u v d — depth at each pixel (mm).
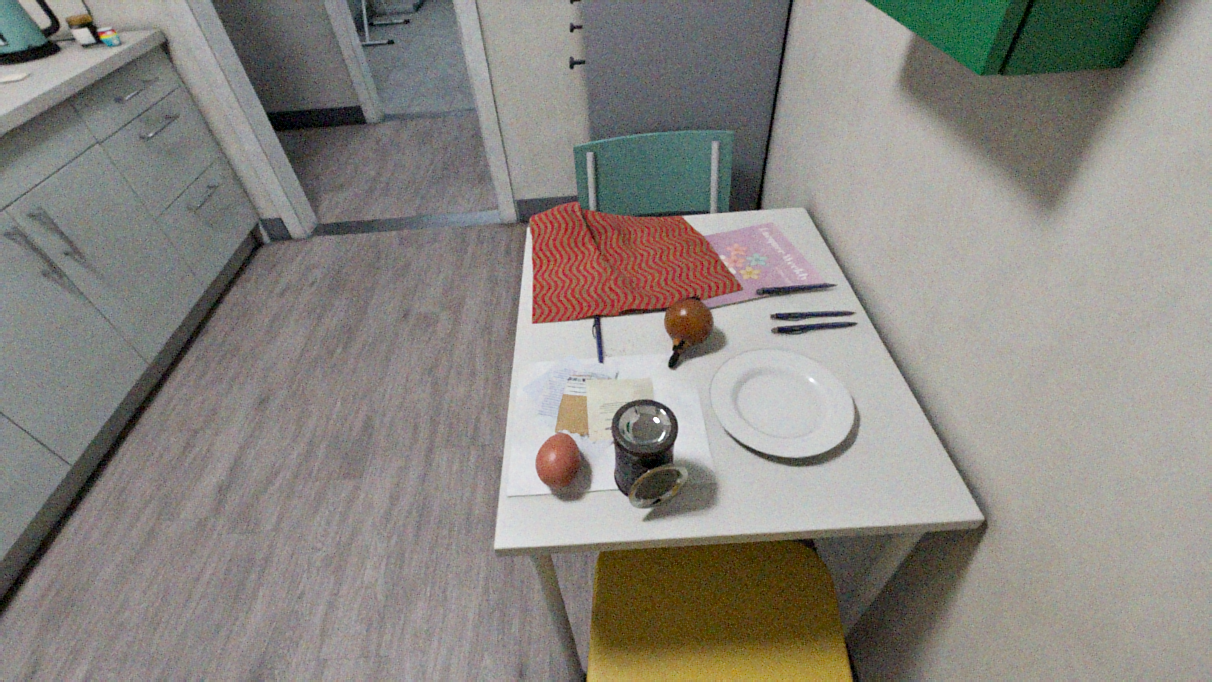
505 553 682
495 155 2340
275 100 3436
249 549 1487
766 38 1229
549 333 944
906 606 879
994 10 441
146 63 1934
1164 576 455
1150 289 451
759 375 837
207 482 1650
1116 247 478
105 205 1735
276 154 2375
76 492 1645
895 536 771
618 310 961
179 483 1654
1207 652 426
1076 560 543
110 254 1741
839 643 829
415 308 2175
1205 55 399
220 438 1768
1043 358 567
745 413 789
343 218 2711
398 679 1238
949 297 715
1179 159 421
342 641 1304
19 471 1433
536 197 2498
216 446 1746
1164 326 441
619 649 842
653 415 672
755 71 1278
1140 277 458
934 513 670
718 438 768
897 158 816
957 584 740
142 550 1505
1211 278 405
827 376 812
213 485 1641
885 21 823
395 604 1357
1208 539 419
